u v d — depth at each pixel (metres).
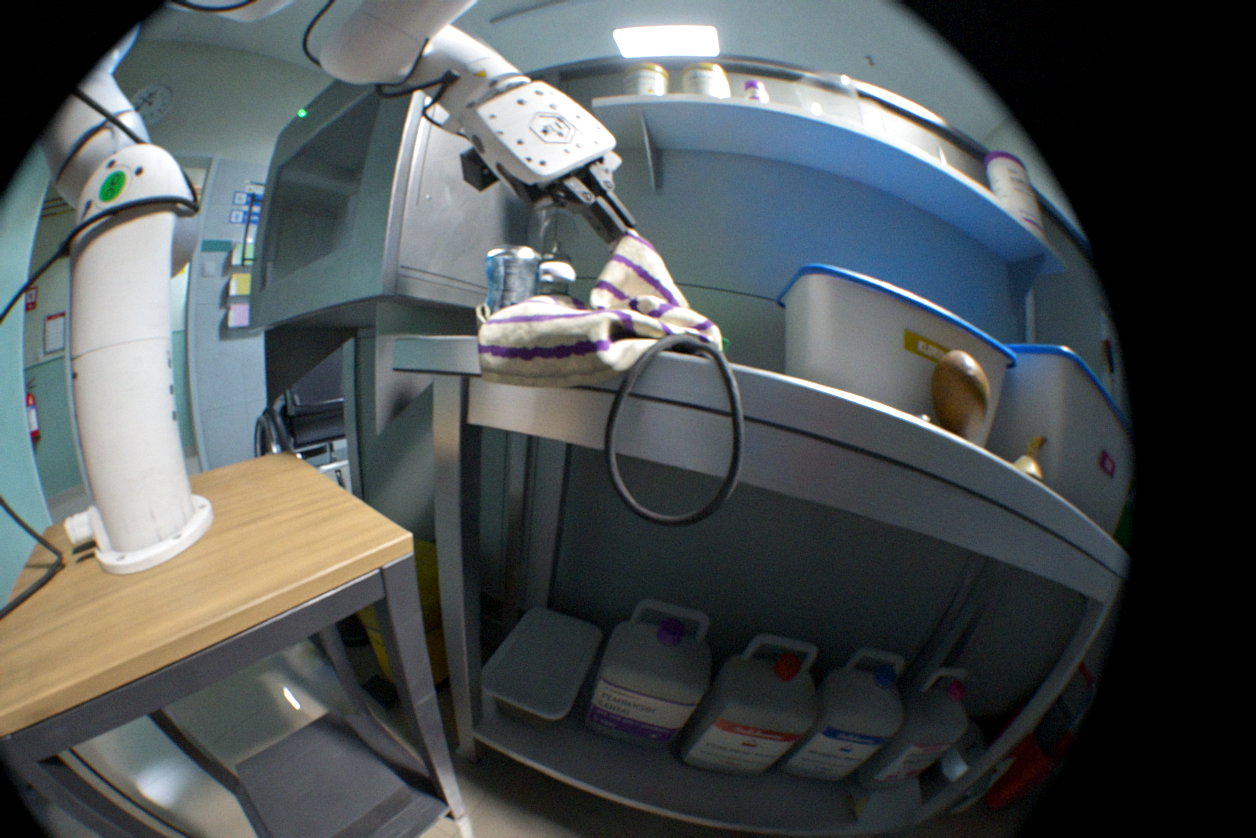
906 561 0.406
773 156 0.322
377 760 0.407
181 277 1.631
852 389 0.245
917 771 0.205
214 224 0.943
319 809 0.291
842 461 0.189
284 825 0.240
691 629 0.687
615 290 0.257
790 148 0.279
